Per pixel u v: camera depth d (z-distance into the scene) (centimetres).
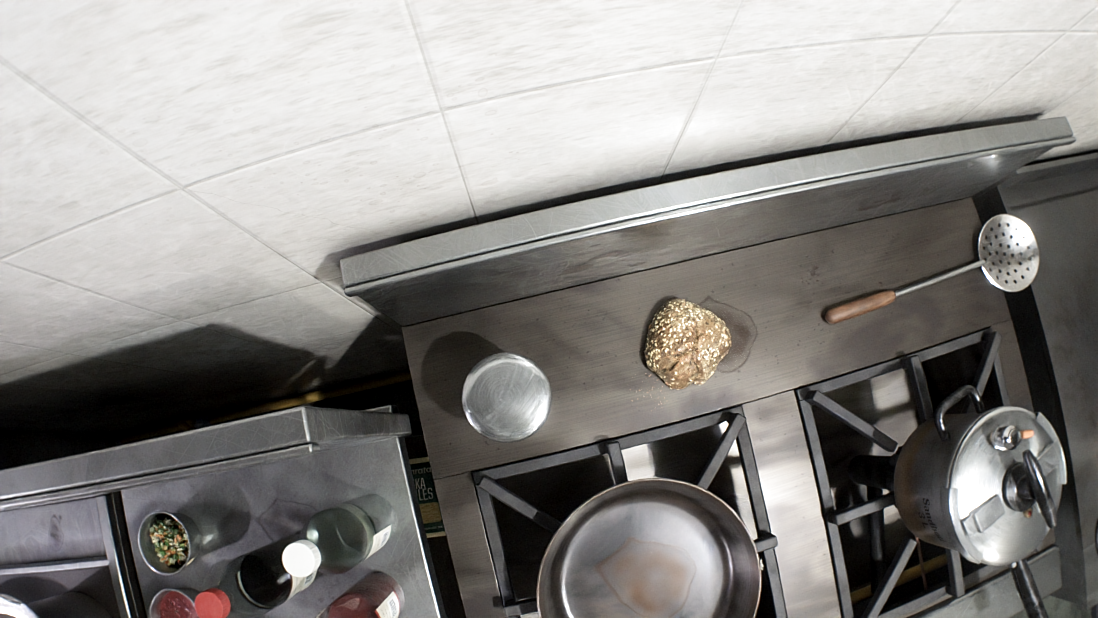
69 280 47.0
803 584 71.3
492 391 66.0
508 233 55.7
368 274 55.6
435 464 76.3
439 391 77.9
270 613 72.2
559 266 67.3
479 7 29.0
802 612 70.6
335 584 72.7
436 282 61.9
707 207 55.4
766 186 55.5
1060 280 82.9
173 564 71.9
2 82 22.1
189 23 24.0
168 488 75.6
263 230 49.8
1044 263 83.6
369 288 55.5
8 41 20.0
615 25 32.9
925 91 49.2
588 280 78.0
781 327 77.4
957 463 56.3
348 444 62.9
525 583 99.6
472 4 28.6
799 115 50.8
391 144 41.3
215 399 134.1
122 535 80.2
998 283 75.8
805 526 72.7
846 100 48.9
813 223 74.3
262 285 63.8
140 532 70.3
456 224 60.7
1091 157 80.4
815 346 76.7
